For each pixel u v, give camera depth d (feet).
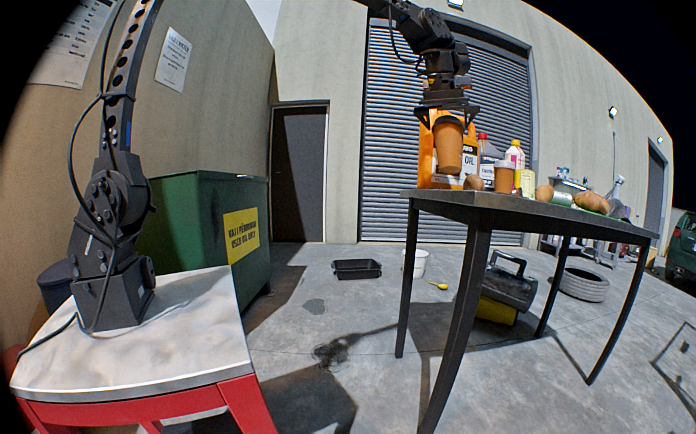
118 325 0.496
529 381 2.517
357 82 8.223
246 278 3.858
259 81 6.802
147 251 2.372
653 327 2.821
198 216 2.360
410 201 2.605
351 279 6.239
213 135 4.825
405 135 9.693
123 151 0.444
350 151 9.154
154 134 2.722
